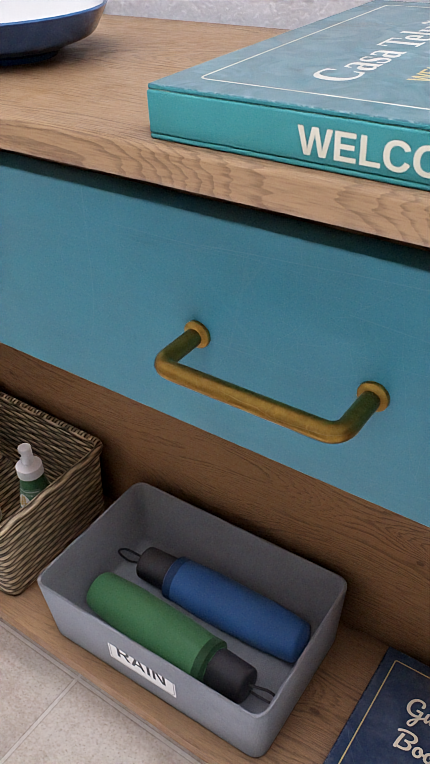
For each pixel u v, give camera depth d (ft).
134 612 2.636
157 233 1.161
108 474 3.266
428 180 0.846
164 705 2.531
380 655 2.651
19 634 3.468
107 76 1.385
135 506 3.017
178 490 2.988
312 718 2.468
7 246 1.429
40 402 3.294
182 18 1.908
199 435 2.704
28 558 2.890
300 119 0.903
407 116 0.841
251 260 1.073
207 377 1.097
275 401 1.042
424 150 0.829
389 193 0.865
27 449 2.917
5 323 1.586
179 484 2.960
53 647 2.741
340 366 1.078
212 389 1.084
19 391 3.358
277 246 1.031
